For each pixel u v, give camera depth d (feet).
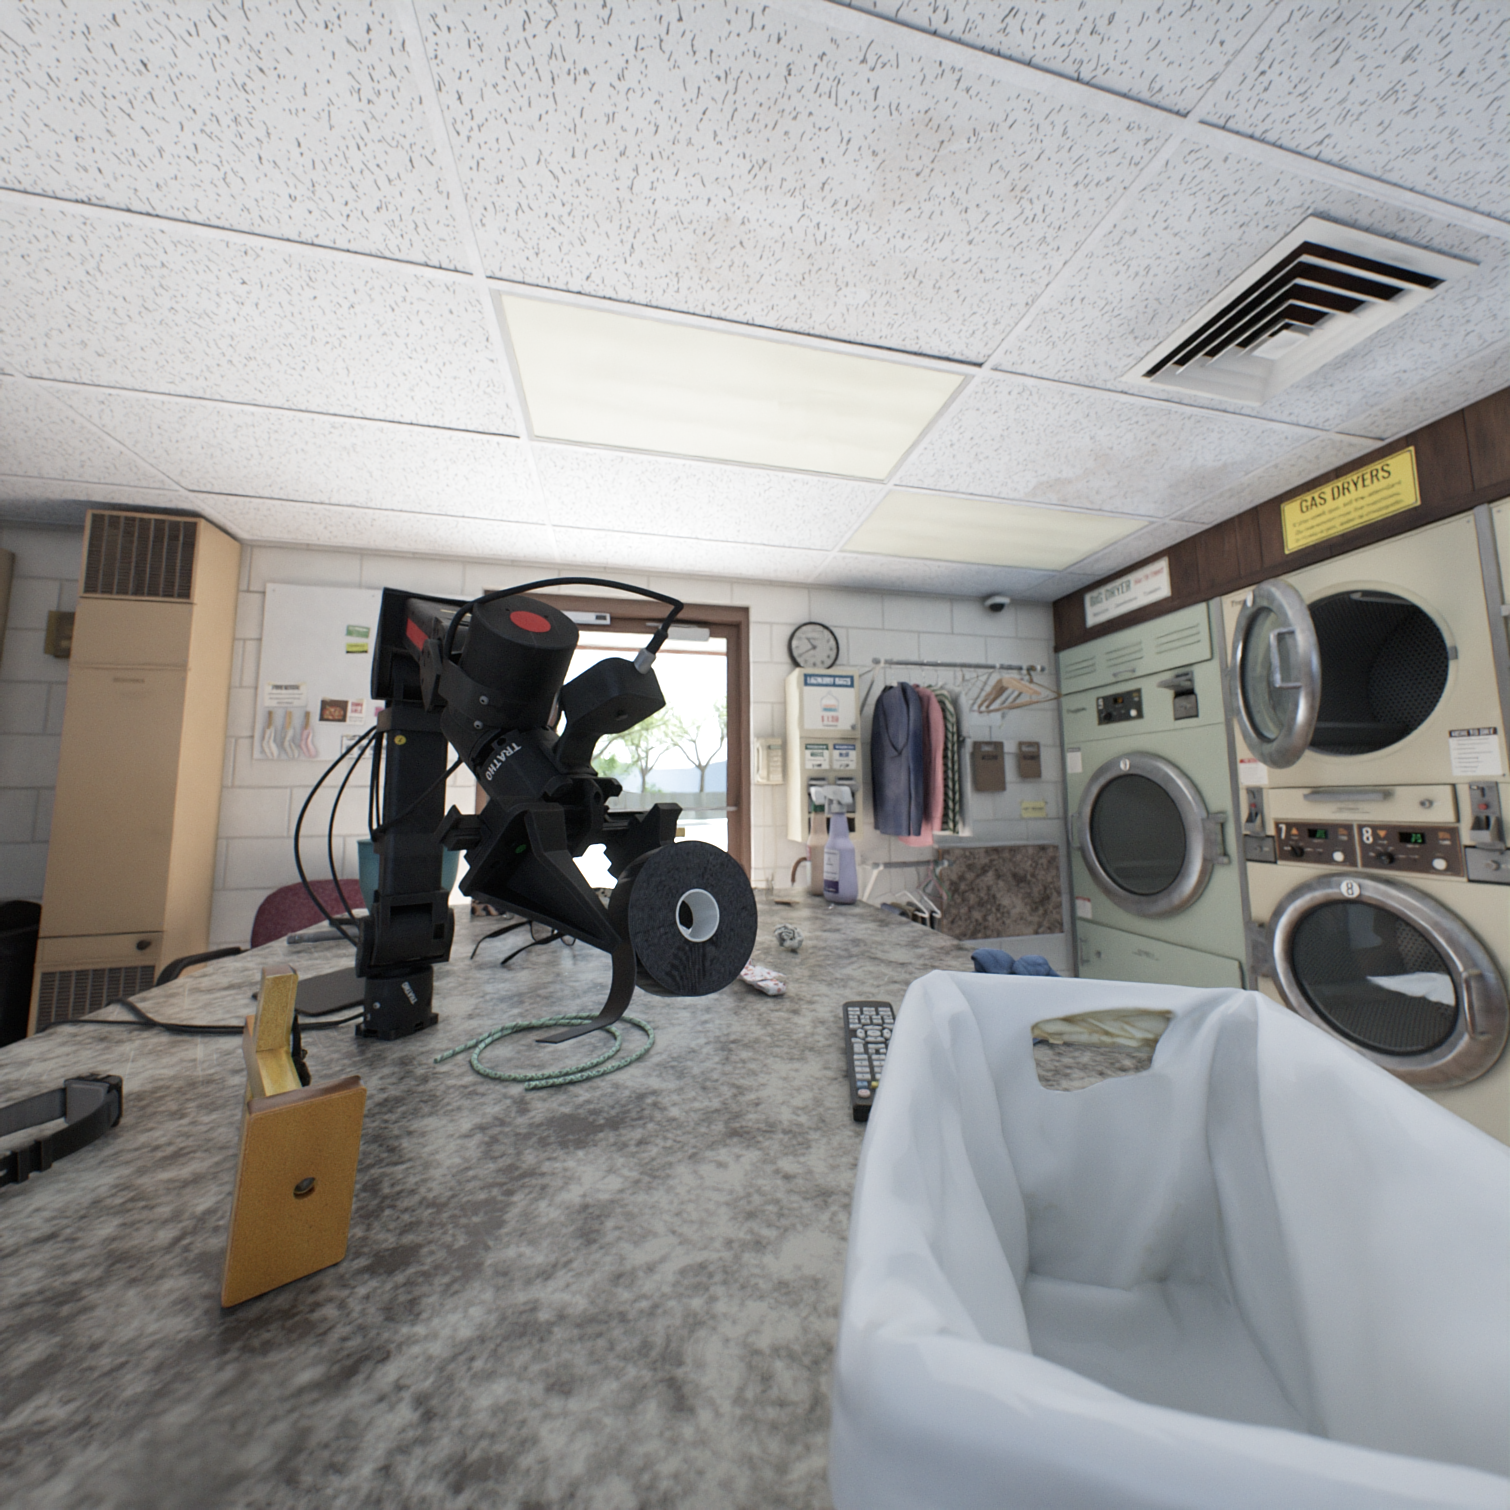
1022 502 7.683
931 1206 0.501
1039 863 10.605
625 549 8.983
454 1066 1.781
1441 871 6.002
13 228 3.905
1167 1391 0.738
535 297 4.484
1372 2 2.881
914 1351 0.313
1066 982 0.961
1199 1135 0.802
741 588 10.100
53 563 7.845
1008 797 10.916
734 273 4.297
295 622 8.408
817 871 4.858
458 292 4.441
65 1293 0.963
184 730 7.335
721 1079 1.675
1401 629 8.291
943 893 9.120
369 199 3.750
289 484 7.051
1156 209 3.884
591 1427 0.746
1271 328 4.778
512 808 0.993
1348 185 3.730
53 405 5.621
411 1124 1.460
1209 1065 0.833
